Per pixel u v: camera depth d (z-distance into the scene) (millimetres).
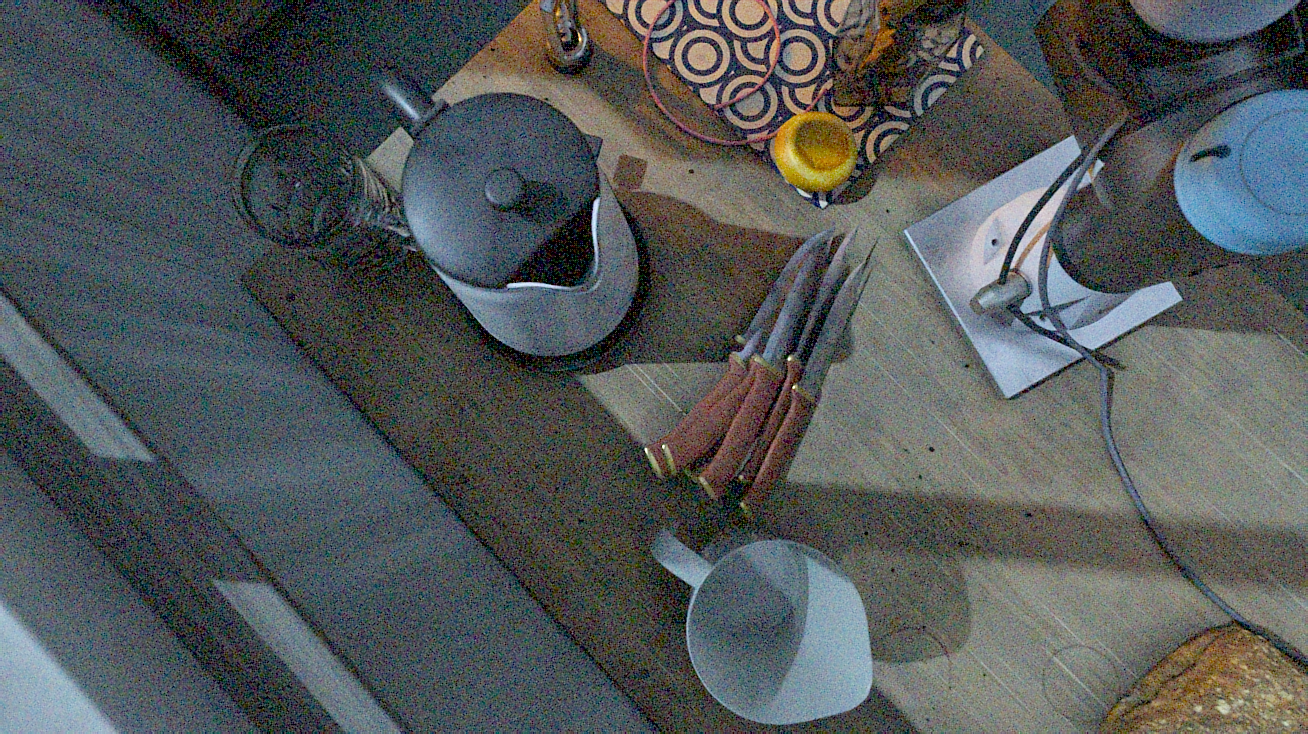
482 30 1519
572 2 518
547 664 468
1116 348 543
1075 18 381
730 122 562
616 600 539
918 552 536
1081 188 450
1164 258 382
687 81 566
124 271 420
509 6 1522
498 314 395
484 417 552
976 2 1496
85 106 624
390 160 570
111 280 398
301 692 287
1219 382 540
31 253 354
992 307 485
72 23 854
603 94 569
